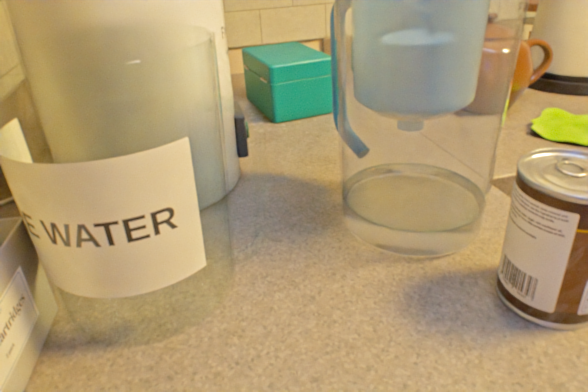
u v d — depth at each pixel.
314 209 0.480
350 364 0.302
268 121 0.732
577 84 0.754
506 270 0.336
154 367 0.308
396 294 0.360
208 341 0.327
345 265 0.395
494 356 0.301
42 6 0.369
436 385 0.284
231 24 0.973
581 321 0.313
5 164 0.270
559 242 0.291
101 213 0.269
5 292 0.286
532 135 0.625
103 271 0.288
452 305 0.346
